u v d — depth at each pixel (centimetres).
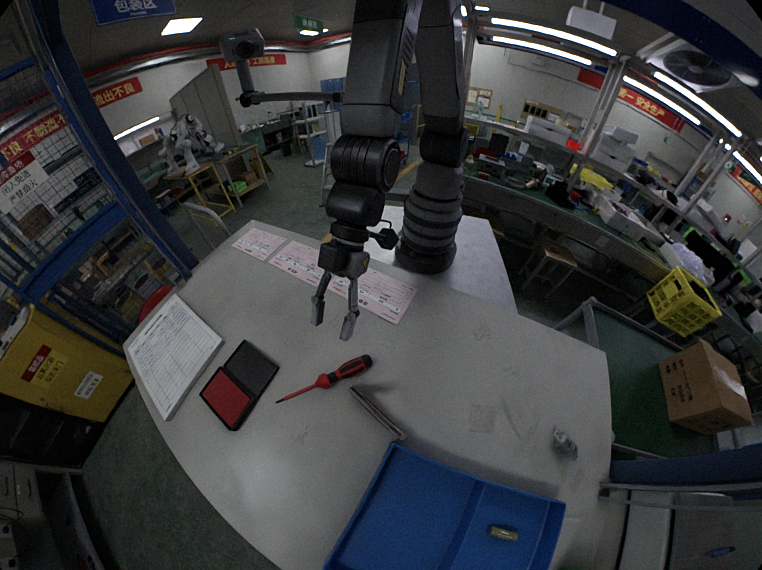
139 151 212.2
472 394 30.4
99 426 66.5
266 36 268.6
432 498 20.8
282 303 42.3
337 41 349.9
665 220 96.9
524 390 29.9
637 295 149.7
